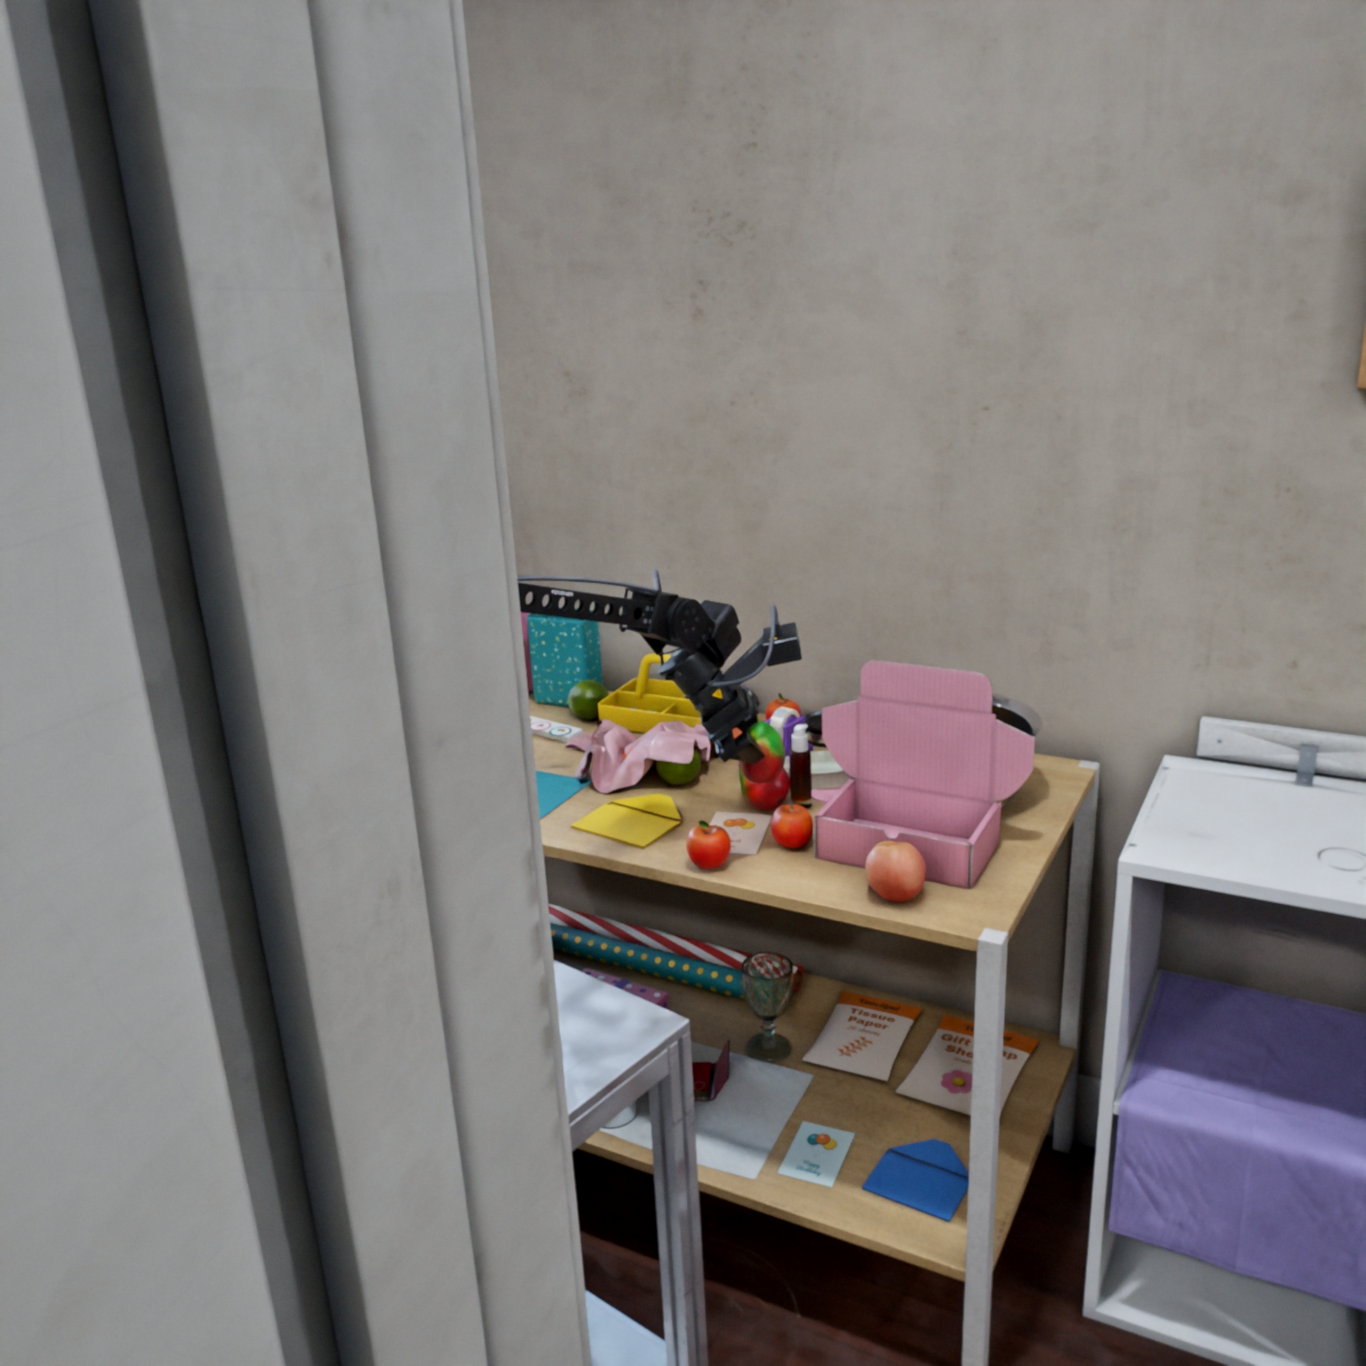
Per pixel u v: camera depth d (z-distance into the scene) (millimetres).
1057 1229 2088
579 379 2264
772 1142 1994
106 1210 148
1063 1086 2104
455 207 246
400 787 236
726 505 2206
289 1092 236
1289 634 1838
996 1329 1909
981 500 1989
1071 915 2097
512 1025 300
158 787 149
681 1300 1630
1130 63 1700
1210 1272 1967
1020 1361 1855
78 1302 145
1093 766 2007
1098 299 1814
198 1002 158
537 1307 327
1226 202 1699
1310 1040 1888
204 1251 163
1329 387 1713
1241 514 1817
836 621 2178
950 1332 1908
